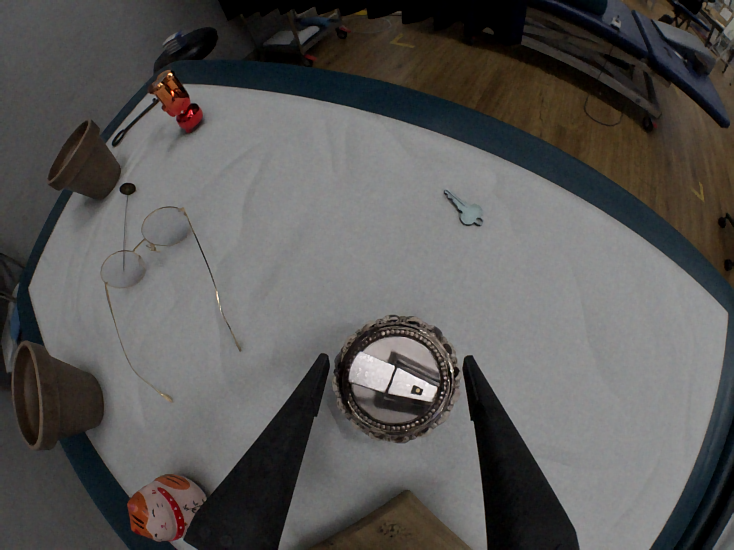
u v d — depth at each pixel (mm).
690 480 100
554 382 177
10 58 332
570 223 213
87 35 622
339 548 149
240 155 298
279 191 270
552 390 176
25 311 327
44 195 839
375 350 146
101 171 303
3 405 558
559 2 753
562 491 146
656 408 145
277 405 208
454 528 155
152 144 351
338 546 150
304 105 309
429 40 1394
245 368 221
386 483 177
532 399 177
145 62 981
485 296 208
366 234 240
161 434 213
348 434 193
